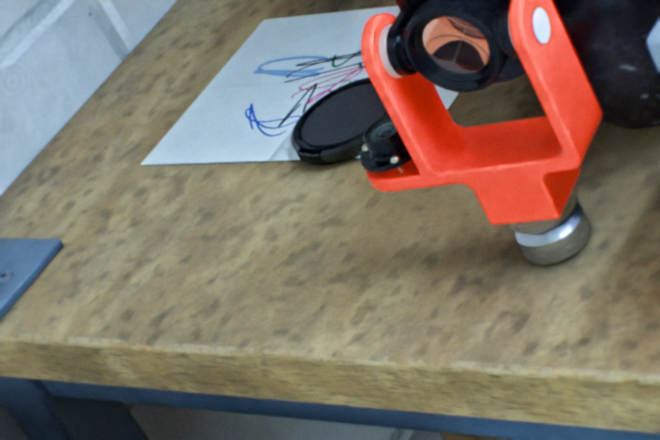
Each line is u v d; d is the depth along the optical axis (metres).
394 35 0.654
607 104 0.711
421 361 0.680
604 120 0.734
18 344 0.838
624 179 0.713
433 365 0.676
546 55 0.630
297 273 0.768
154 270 0.825
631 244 0.678
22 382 0.910
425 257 0.733
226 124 0.908
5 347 0.847
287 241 0.792
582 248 0.690
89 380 0.826
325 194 0.810
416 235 0.749
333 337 0.718
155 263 0.830
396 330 0.702
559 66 0.638
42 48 1.001
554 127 0.639
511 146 0.670
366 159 0.698
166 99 0.965
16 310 0.855
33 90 0.996
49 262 0.877
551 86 0.631
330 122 0.842
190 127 0.923
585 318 0.655
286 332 0.736
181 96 0.960
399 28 0.656
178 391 0.844
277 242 0.796
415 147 0.673
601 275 0.671
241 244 0.808
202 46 0.999
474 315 0.687
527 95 0.798
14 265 0.881
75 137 0.979
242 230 0.818
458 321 0.689
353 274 0.748
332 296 0.742
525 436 0.722
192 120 0.929
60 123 1.011
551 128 0.667
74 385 0.894
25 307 0.853
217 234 0.825
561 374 0.638
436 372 0.677
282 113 0.889
